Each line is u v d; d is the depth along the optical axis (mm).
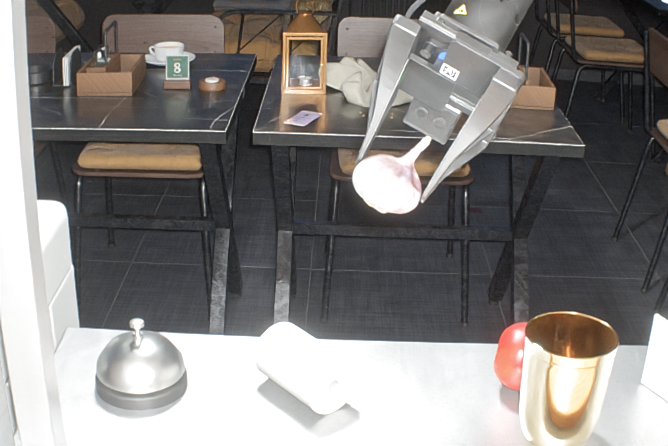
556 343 818
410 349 944
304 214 3631
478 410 848
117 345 843
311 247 3364
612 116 5018
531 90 2365
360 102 2349
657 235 3560
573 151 2143
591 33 4743
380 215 3646
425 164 2729
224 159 2660
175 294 3007
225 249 2591
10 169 625
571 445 780
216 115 2243
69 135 2141
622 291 3118
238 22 4677
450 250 3306
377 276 3173
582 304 3028
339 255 3311
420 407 851
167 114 2243
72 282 1143
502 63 690
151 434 797
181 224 2618
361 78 2396
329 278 2836
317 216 3618
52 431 711
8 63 595
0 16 583
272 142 2145
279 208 2496
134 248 3306
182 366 855
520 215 2516
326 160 4190
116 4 5537
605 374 756
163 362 835
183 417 823
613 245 3461
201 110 2278
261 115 2251
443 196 3847
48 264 1039
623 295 3092
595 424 786
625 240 3506
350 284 3114
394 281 3143
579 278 3201
